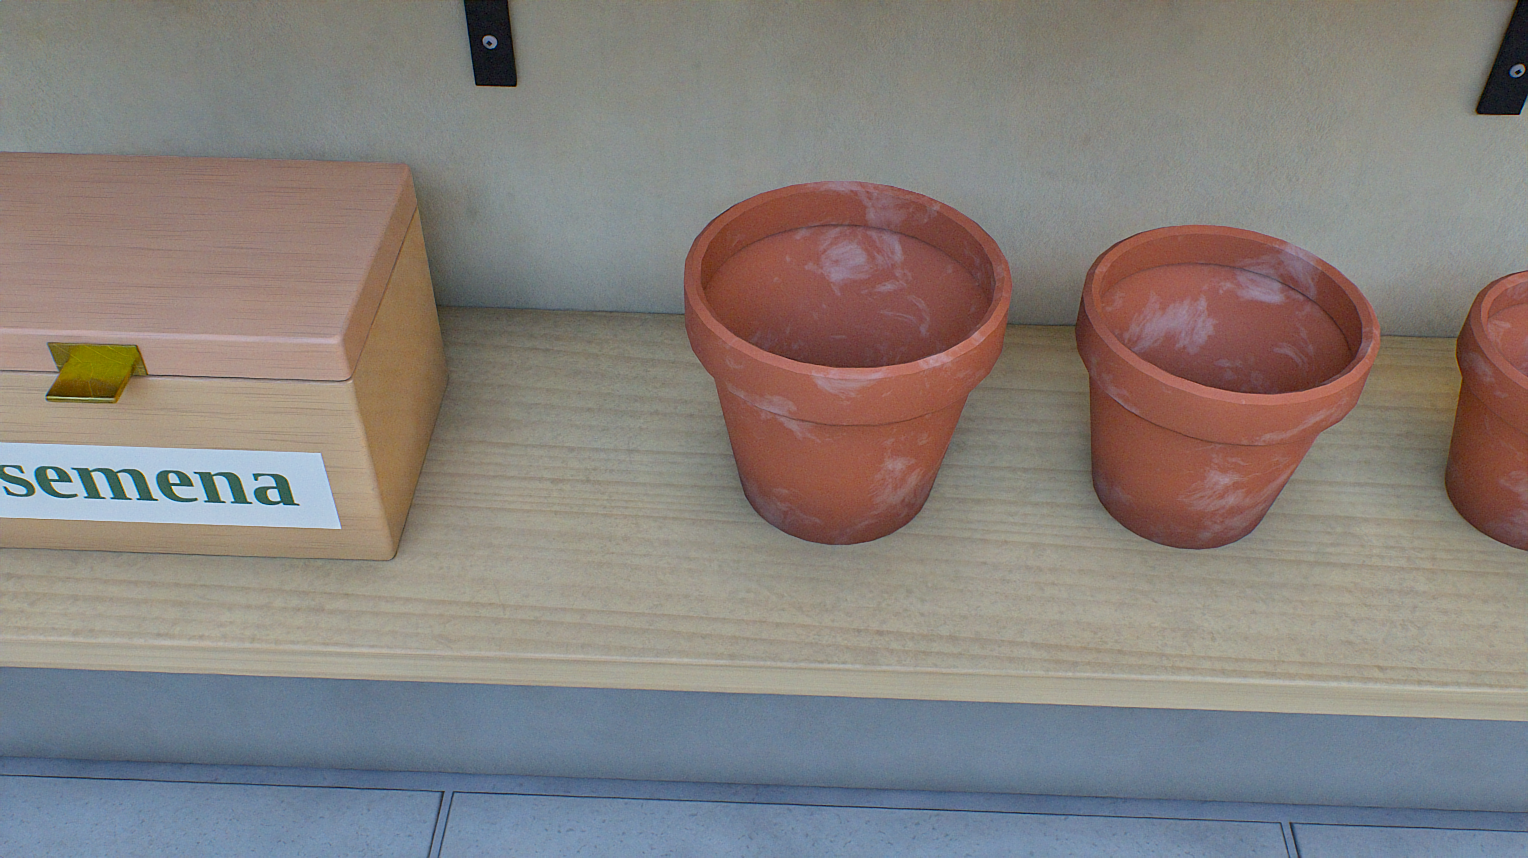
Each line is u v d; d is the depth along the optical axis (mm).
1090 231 752
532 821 1063
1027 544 673
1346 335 638
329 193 647
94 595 644
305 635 629
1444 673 621
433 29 688
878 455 616
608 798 1078
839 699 1010
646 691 1012
